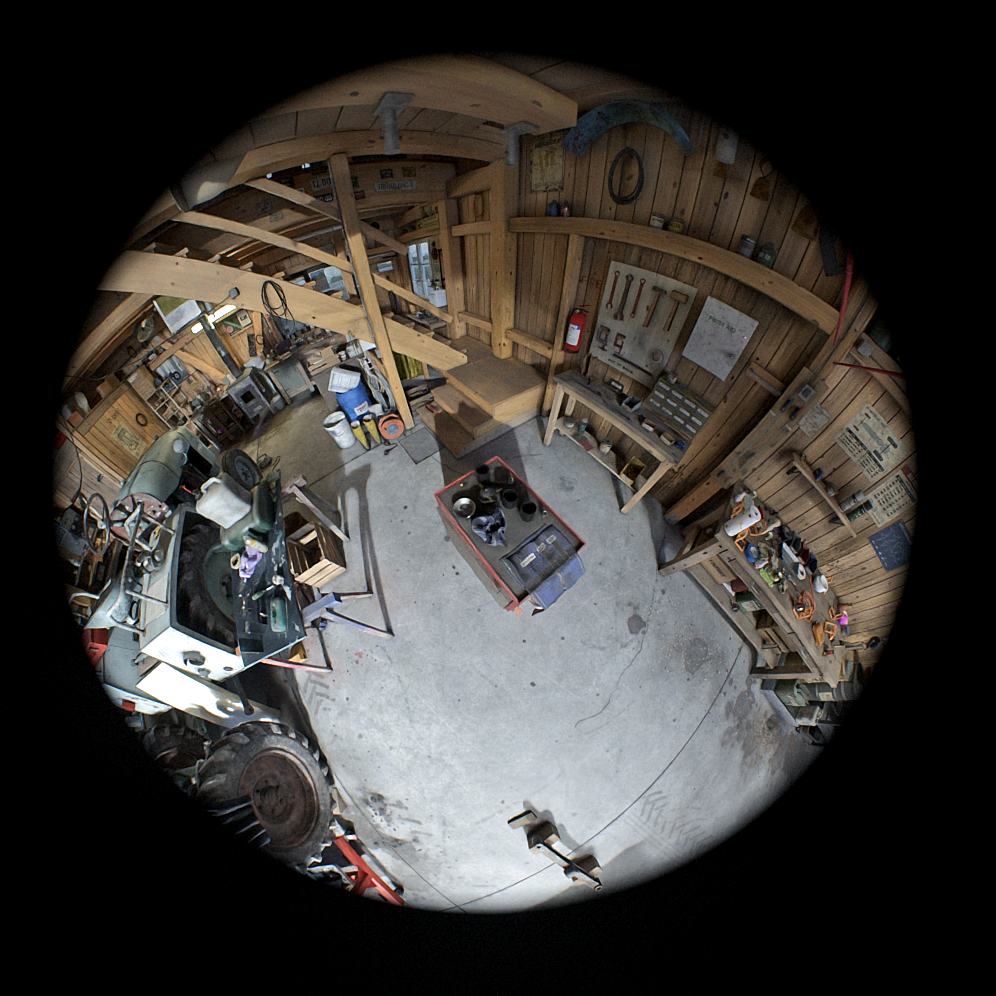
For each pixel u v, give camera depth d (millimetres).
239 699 766
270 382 3316
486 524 1069
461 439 2468
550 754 976
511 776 887
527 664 1404
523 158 946
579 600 1662
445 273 2599
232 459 1818
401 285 3828
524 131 286
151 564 508
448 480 2375
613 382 1796
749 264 496
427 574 1826
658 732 934
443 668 1396
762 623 1007
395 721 1132
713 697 977
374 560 1888
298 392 3510
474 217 1797
